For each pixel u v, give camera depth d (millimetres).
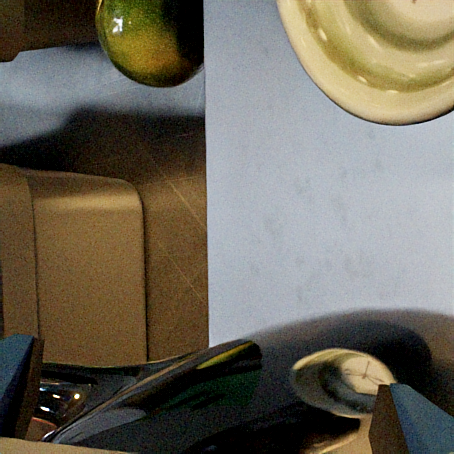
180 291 578
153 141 582
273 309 369
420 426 192
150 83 505
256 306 376
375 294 330
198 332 569
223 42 375
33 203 546
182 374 252
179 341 583
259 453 223
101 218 574
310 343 256
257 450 224
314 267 350
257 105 364
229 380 243
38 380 208
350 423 232
